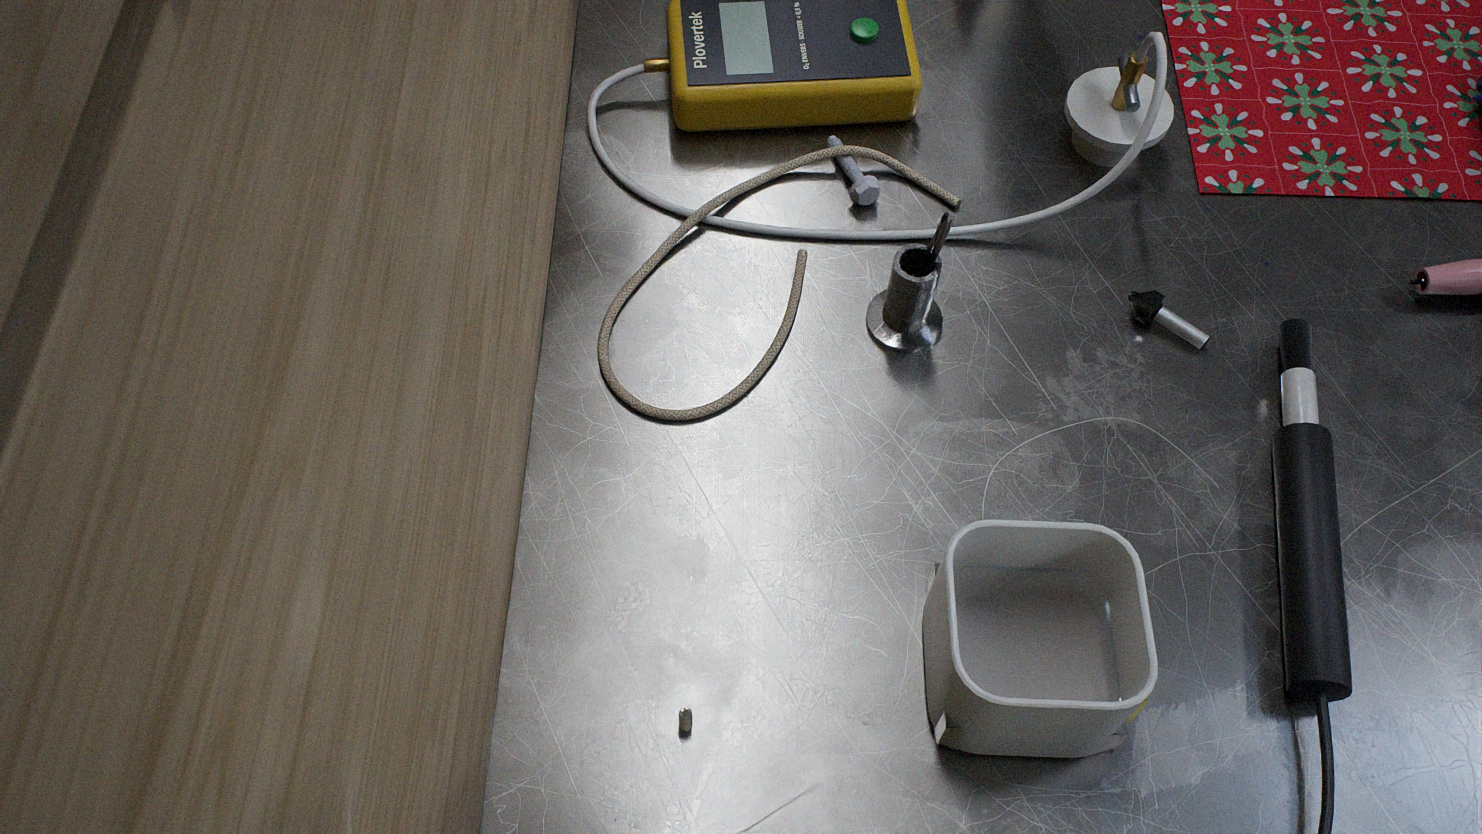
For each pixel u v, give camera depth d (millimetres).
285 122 280
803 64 726
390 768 388
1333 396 661
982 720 522
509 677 577
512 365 581
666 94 760
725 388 657
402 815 405
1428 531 623
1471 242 713
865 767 560
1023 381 662
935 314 677
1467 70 777
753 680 578
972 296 689
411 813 417
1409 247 710
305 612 303
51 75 184
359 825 356
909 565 608
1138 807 553
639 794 552
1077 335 677
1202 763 564
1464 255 708
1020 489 630
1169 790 557
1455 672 587
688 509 621
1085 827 549
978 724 527
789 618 594
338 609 328
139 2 220
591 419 646
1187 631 594
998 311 685
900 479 632
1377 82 769
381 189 356
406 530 395
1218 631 595
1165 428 649
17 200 176
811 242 706
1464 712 577
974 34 789
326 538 316
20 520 179
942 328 678
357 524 342
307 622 304
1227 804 555
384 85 357
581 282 690
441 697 455
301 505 297
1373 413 656
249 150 259
